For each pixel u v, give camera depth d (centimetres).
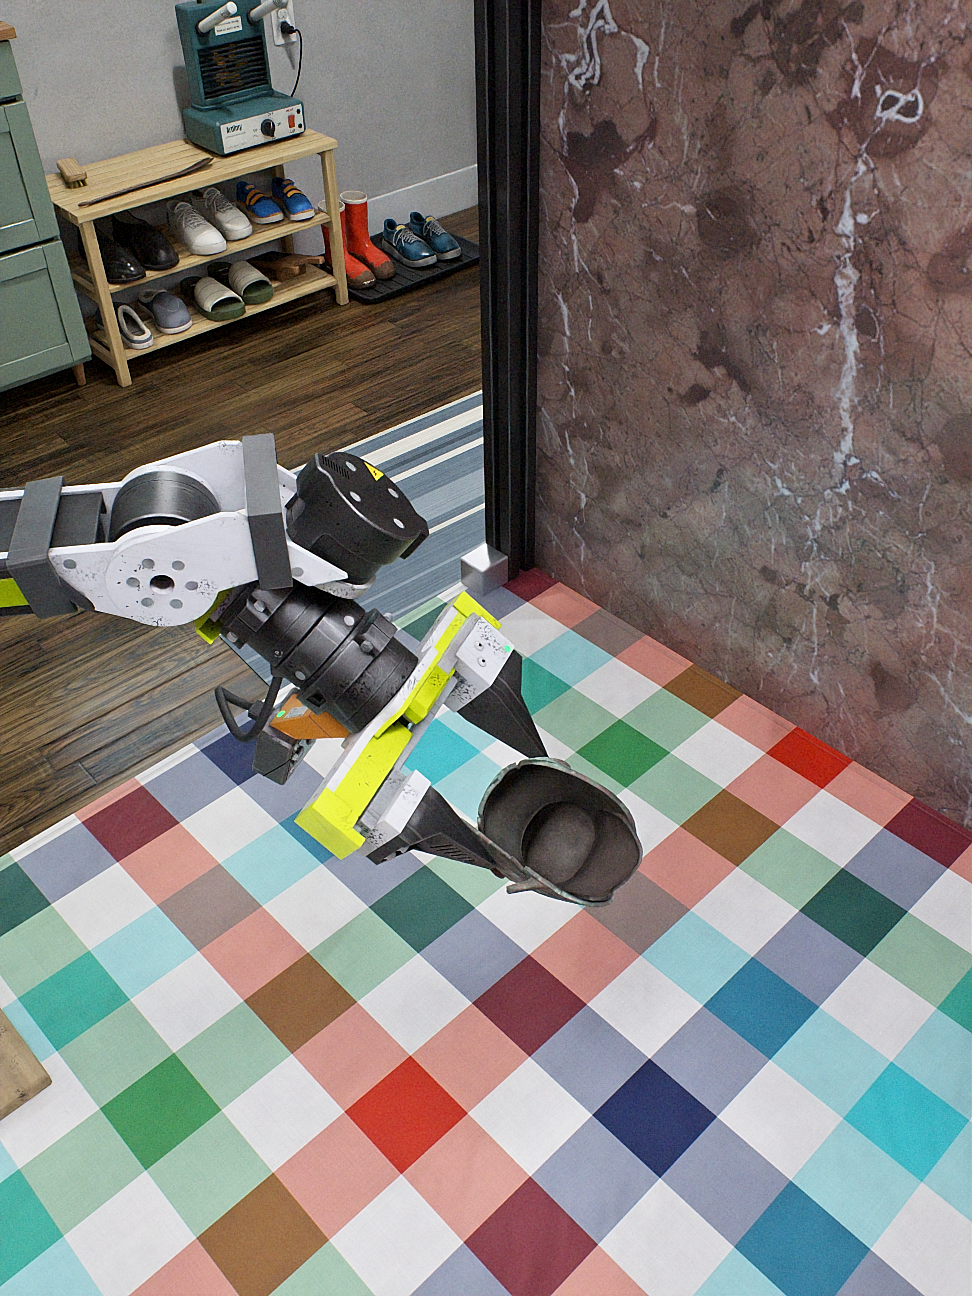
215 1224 79.3
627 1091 85.8
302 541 59.6
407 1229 78.8
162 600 58.9
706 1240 78.0
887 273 83.7
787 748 111.1
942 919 96.5
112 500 61.5
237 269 358.1
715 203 91.5
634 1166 81.7
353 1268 77.0
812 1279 76.0
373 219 407.3
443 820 62.4
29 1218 79.8
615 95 93.6
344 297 373.2
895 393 87.8
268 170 373.0
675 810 105.6
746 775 108.6
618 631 124.1
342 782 60.6
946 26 72.8
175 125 345.5
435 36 389.2
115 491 61.2
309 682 63.3
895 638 99.1
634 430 110.2
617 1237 78.2
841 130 81.1
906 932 95.6
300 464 305.3
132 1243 78.4
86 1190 81.1
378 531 58.7
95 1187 81.3
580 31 93.2
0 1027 88.9
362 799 60.8
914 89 76.1
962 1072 86.5
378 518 59.3
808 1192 80.2
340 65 371.4
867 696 104.6
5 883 100.8
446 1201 80.1
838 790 107.1
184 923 97.5
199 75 326.9
